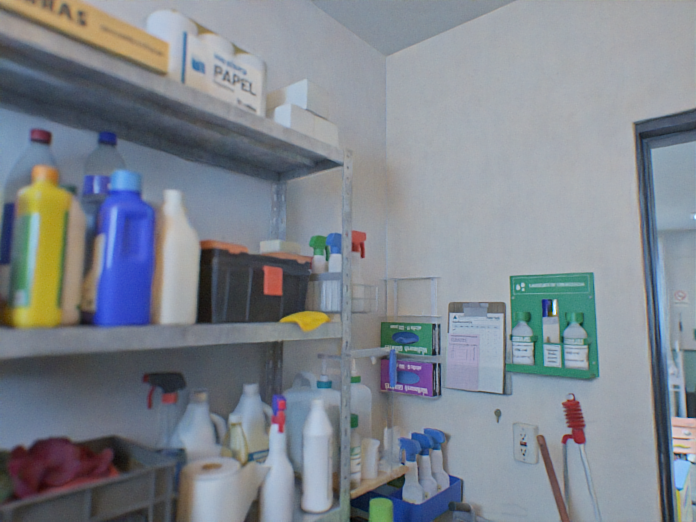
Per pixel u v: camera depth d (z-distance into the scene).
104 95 0.949
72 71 0.883
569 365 1.413
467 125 1.807
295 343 1.557
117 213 0.844
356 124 1.904
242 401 1.273
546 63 1.628
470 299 1.729
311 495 1.158
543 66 1.633
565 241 1.528
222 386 1.327
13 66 0.838
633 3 1.464
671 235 6.549
